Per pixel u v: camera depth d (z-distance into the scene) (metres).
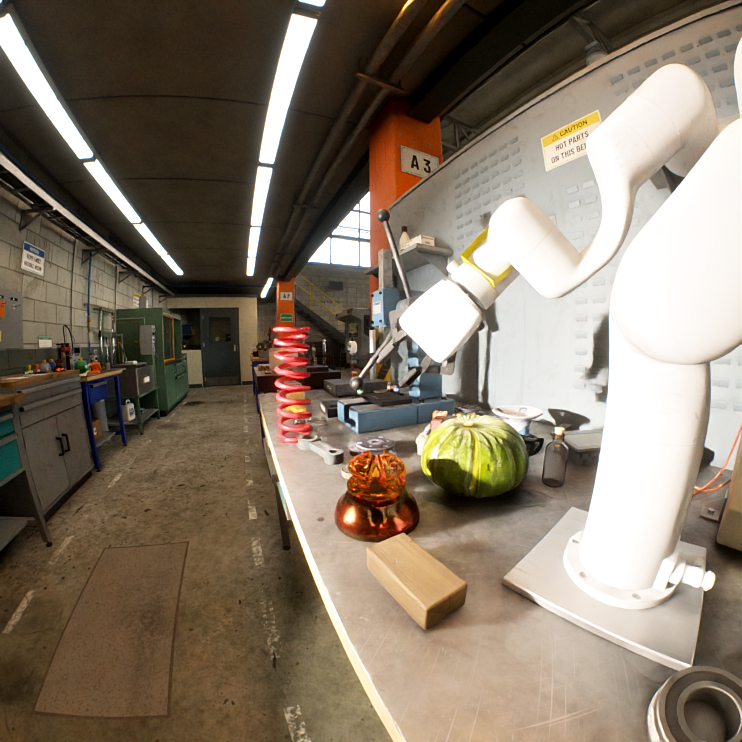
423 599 0.205
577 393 0.697
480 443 0.394
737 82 0.100
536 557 0.263
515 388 0.890
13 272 1.320
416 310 0.442
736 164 0.080
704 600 0.147
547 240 0.299
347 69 1.312
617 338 0.224
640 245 0.134
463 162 1.002
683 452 0.162
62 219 1.703
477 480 0.376
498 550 0.297
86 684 0.412
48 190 1.503
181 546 1.285
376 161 1.827
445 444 0.417
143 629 0.728
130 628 0.710
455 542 0.319
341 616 0.214
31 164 1.228
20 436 0.921
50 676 0.362
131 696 0.450
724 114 0.262
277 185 2.719
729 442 0.363
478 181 0.948
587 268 0.295
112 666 0.524
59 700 0.305
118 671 0.516
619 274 0.151
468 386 1.090
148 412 3.565
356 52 1.182
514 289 0.868
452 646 0.180
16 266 1.346
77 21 0.476
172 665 0.621
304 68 1.274
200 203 2.863
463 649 0.175
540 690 0.127
